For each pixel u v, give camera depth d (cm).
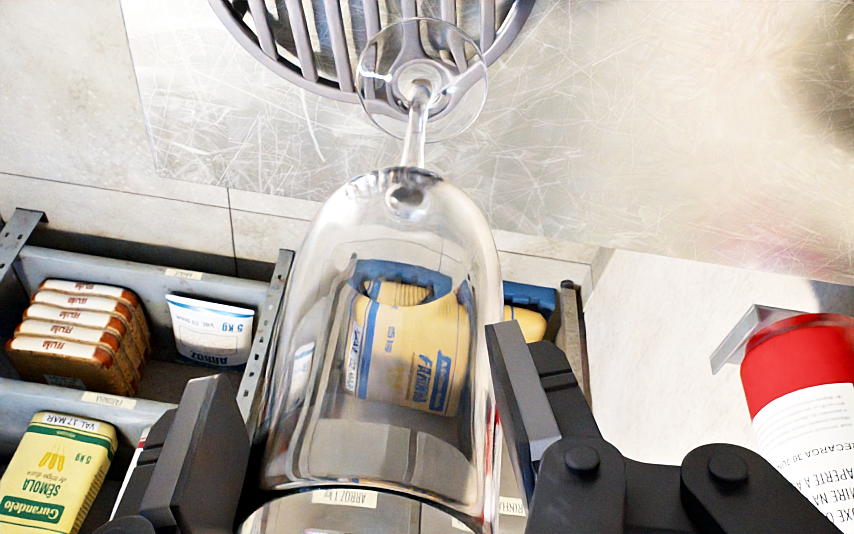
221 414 13.5
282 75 39.4
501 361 12.5
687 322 120.3
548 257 181.3
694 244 48.5
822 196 44.2
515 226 49.0
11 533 142.1
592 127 42.0
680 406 118.1
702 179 44.1
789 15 35.6
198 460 11.9
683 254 49.4
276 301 178.0
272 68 39.1
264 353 167.6
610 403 152.5
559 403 11.8
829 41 36.4
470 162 45.1
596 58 38.5
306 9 38.1
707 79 38.8
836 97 38.8
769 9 35.4
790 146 41.6
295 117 43.8
